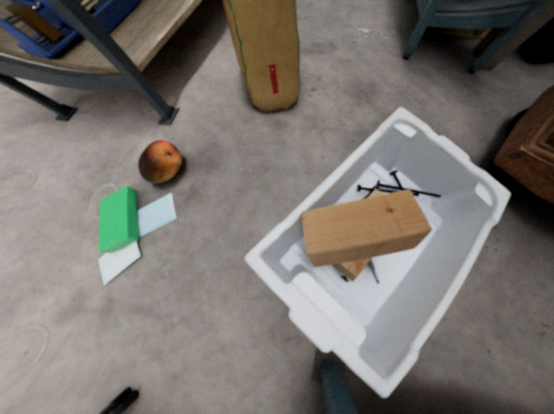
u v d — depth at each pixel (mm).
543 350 349
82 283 435
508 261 410
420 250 432
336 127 556
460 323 374
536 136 341
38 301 424
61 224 496
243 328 397
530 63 650
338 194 436
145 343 386
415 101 589
